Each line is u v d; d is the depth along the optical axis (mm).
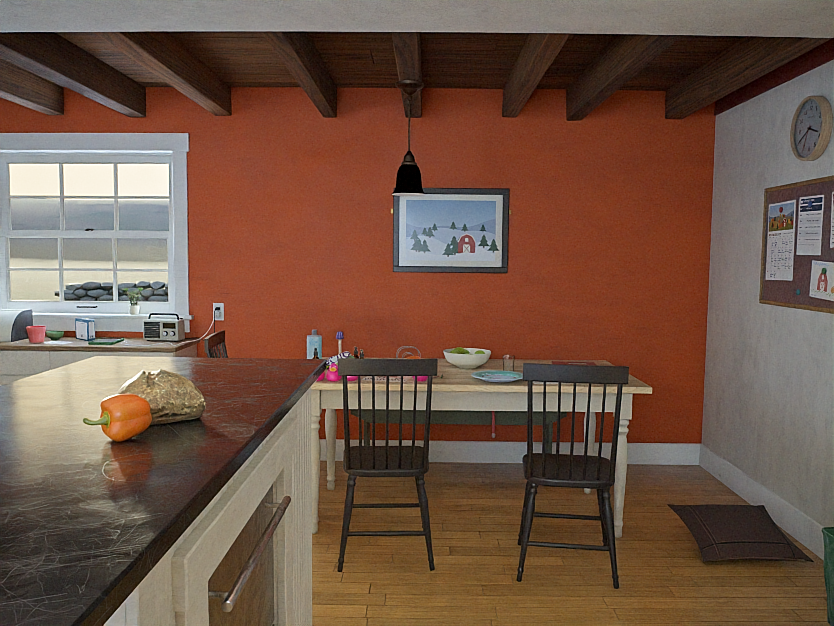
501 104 4519
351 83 4406
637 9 2270
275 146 4559
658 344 4637
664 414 4676
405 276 4619
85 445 1172
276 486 1686
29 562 725
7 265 4697
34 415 1382
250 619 1466
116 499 917
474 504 3908
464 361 3739
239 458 1151
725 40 3428
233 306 4649
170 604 952
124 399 1210
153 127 4557
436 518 3692
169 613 950
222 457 1115
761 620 2659
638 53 3016
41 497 920
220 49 3685
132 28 2511
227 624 1291
